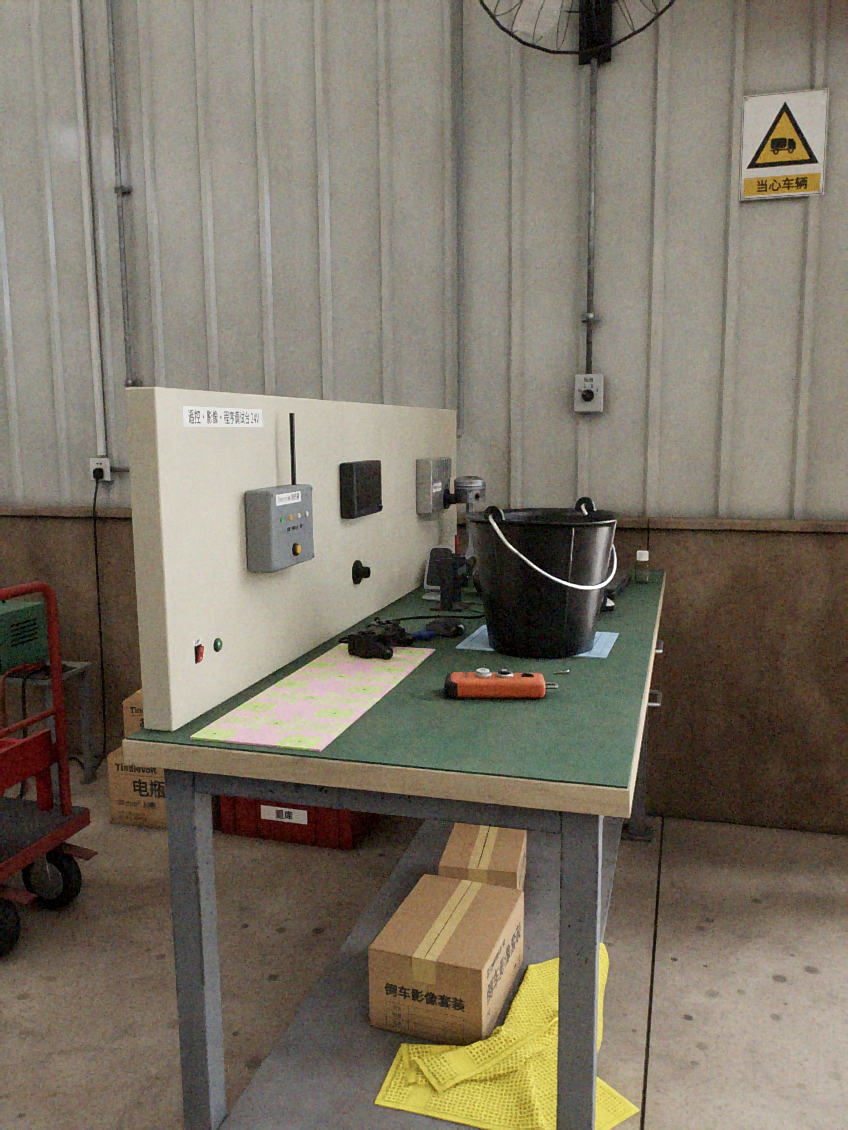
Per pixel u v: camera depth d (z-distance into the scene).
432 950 1.644
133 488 1.288
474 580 2.380
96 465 3.465
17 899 2.185
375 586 2.184
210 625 1.425
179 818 1.348
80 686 3.328
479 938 1.682
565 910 1.199
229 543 1.476
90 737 3.360
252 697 1.503
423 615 2.158
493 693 1.476
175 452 1.311
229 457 1.467
